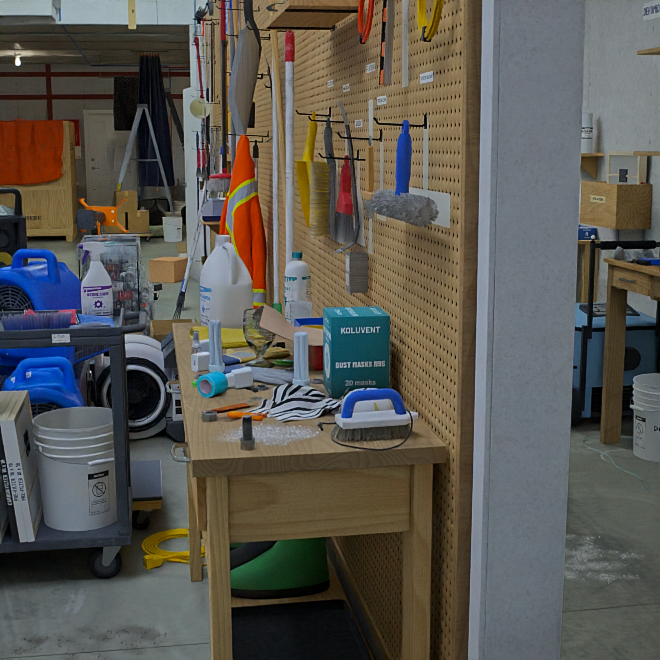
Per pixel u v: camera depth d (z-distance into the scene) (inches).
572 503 163.16
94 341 127.62
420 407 87.03
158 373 196.40
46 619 123.60
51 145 599.74
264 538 79.07
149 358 195.89
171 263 422.69
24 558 142.03
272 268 189.71
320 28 119.34
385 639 103.89
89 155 773.42
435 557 83.84
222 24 221.79
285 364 106.07
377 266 101.67
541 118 68.45
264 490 78.39
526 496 73.16
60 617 124.16
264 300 190.89
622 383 193.72
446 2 75.29
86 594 130.64
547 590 74.80
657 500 164.10
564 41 67.80
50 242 604.99
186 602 128.41
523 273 70.16
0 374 167.36
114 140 775.93
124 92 680.05
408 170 81.97
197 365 103.64
